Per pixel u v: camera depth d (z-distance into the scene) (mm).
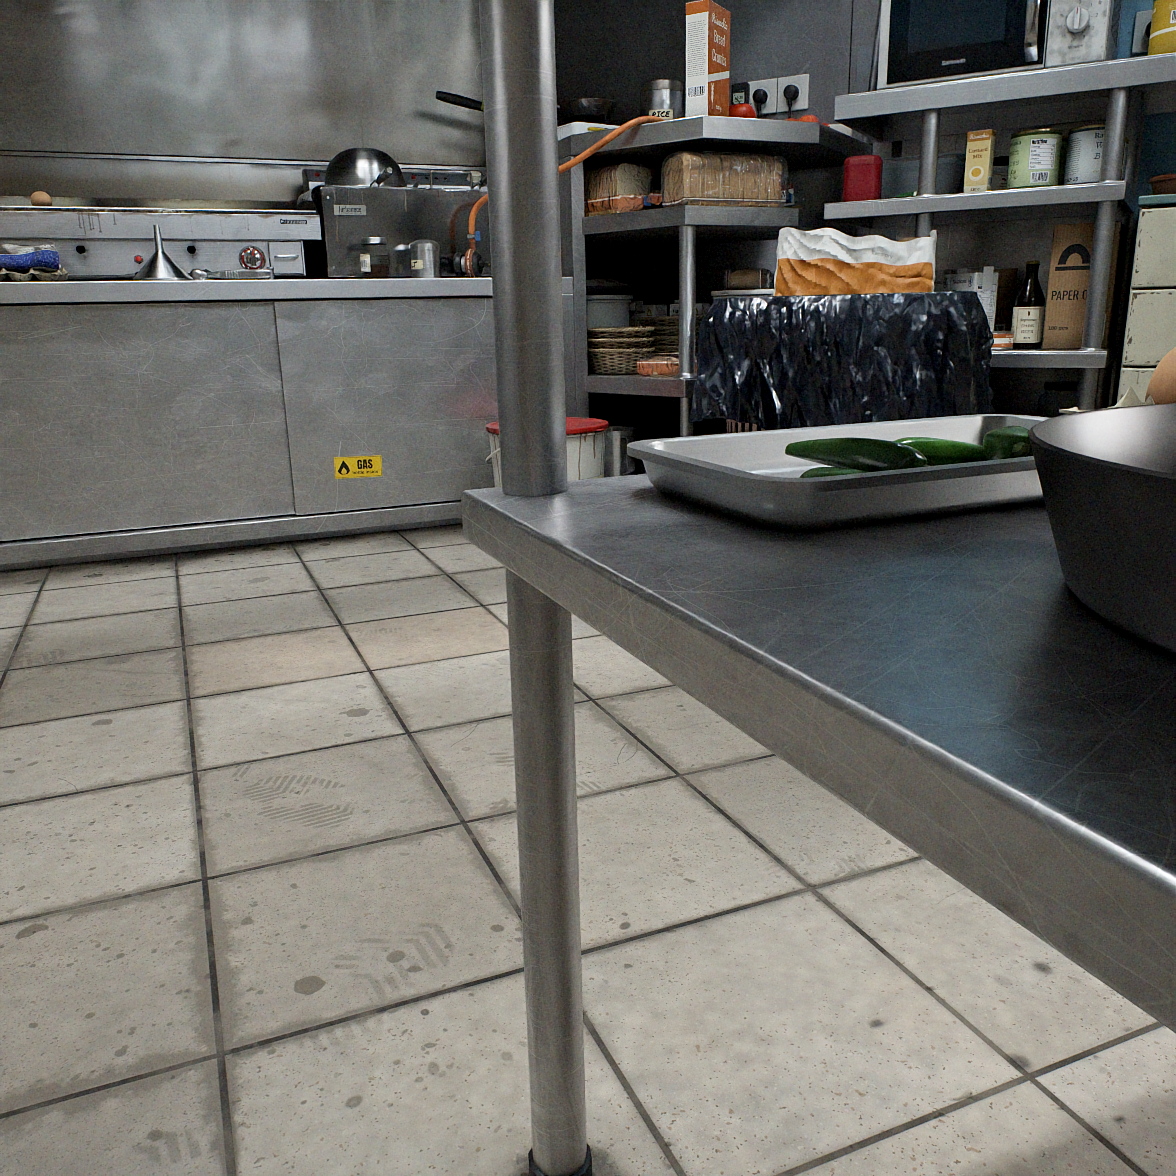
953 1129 628
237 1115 652
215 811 1057
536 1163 576
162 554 2232
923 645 248
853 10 2506
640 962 796
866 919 844
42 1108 662
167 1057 705
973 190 2166
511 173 426
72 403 2088
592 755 1169
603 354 2452
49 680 1458
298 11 2659
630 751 1177
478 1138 629
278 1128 641
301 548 2258
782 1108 647
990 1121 633
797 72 2609
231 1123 646
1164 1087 657
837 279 1962
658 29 2764
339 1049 709
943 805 189
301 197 2453
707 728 1237
